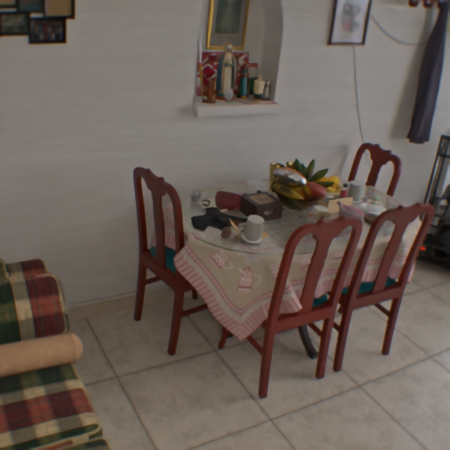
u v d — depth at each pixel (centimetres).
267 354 256.9
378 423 257.3
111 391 262.4
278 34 299.1
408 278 300.9
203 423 249.2
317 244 235.8
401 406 269.0
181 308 280.3
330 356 302.2
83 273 301.2
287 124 324.8
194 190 289.1
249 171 326.4
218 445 237.9
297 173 282.5
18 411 187.8
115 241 302.3
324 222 227.5
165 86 276.2
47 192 270.1
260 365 290.5
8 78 236.8
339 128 346.5
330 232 233.5
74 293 303.9
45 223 276.9
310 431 249.9
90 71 253.9
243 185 318.7
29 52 236.3
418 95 357.3
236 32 302.8
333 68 323.1
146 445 234.1
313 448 240.4
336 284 259.9
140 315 315.1
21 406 190.1
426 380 288.6
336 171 362.0
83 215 285.6
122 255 308.6
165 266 283.3
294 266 245.7
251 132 314.7
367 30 319.7
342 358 287.9
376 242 266.7
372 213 294.5
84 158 272.0
